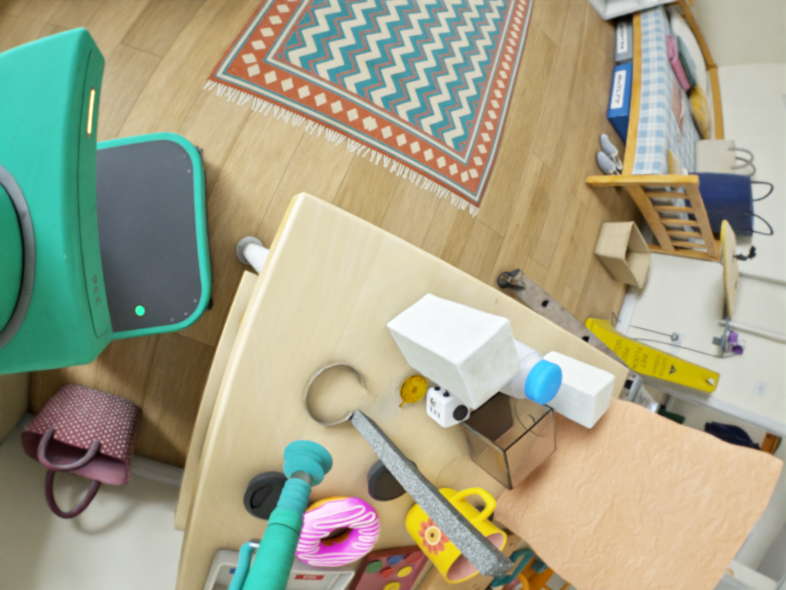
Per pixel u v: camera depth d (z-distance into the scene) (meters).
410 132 1.204
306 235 0.273
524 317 0.396
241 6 0.856
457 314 0.274
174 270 0.741
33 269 0.185
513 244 1.520
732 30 1.071
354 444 0.327
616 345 1.742
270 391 0.282
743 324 1.272
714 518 0.196
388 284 0.311
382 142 1.167
